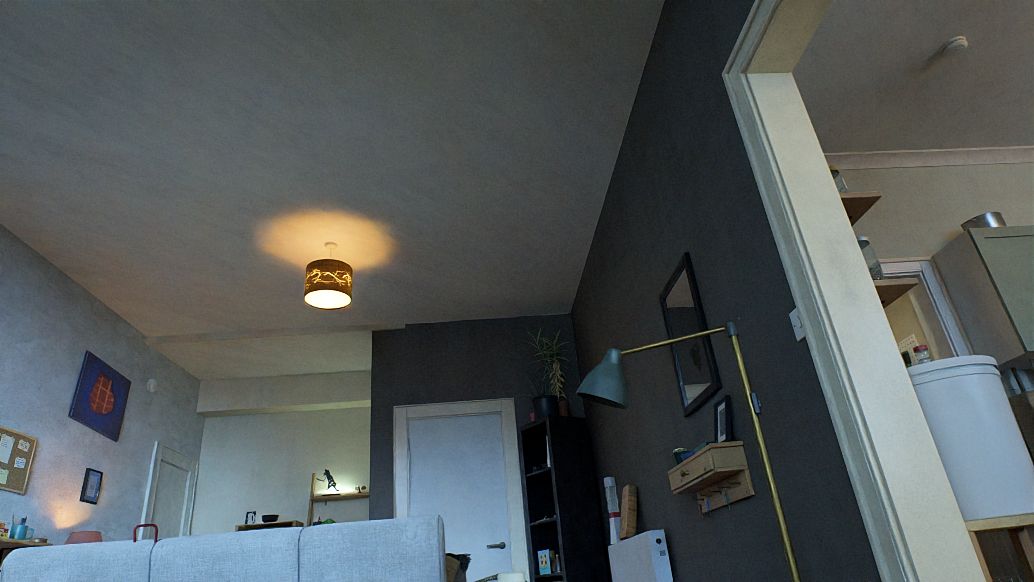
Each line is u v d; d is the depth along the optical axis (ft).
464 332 17.772
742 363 5.588
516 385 17.134
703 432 8.134
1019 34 9.736
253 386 20.416
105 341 15.157
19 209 11.525
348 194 11.987
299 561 6.016
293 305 16.168
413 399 16.813
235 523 19.159
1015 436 4.984
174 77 9.008
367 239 13.533
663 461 9.951
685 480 7.731
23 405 12.210
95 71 8.783
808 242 5.432
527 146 11.215
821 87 10.485
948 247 11.016
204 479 19.700
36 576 5.803
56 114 9.461
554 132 10.948
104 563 5.871
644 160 10.051
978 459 4.908
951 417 5.083
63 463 13.309
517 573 5.405
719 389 7.492
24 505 12.058
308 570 5.990
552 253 14.897
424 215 12.889
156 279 14.361
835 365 4.993
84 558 5.877
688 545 8.964
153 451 17.074
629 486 11.607
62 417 13.373
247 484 19.699
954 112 11.387
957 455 4.989
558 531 13.821
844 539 5.087
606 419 14.072
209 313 16.195
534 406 15.398
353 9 8.244
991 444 4.921
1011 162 12.622
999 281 10.086
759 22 5.901
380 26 8.533
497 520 15.530
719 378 7.480
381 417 16.548
